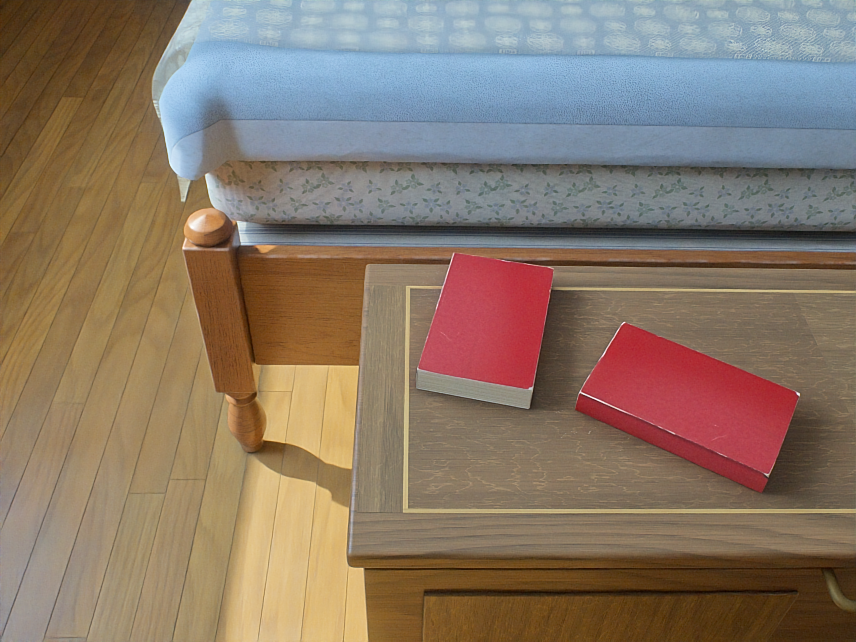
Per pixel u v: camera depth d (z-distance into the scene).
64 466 1.311
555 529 0.702
